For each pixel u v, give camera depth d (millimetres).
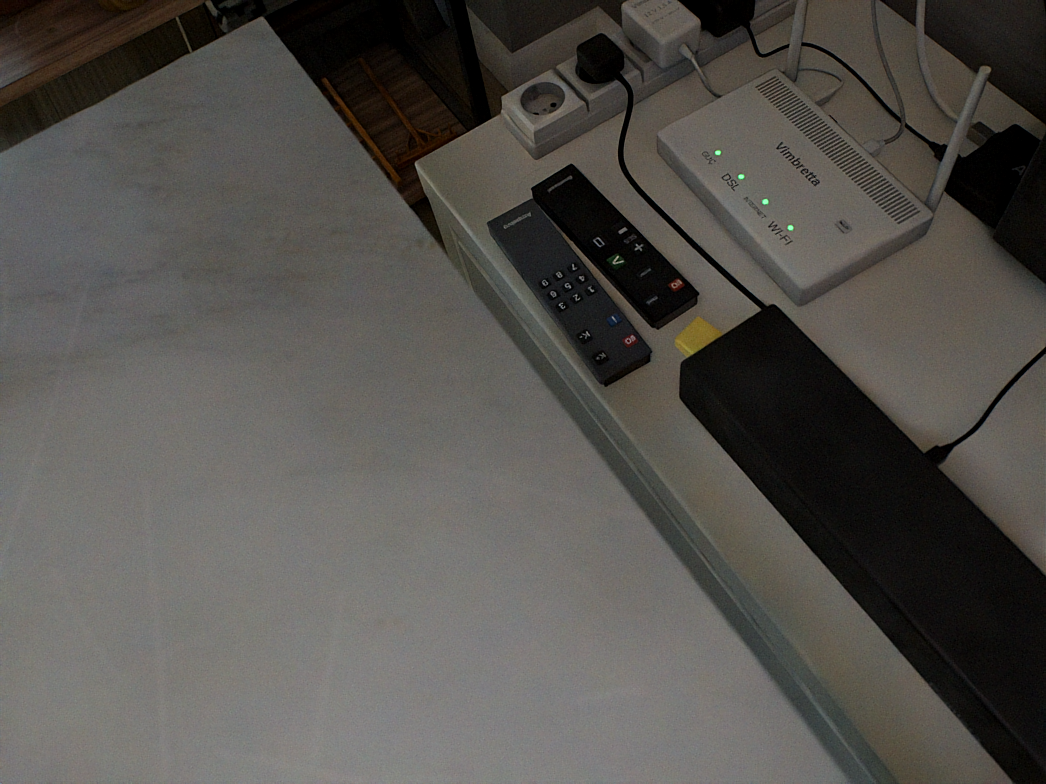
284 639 416
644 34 805
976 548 575
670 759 372
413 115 1419
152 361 496
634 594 404
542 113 838
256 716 402
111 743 406
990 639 550
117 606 435
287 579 429
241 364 487
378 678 403
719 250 772
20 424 489
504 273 792
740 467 674
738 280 757
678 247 779
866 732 591
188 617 427
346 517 439
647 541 414
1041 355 687
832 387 637
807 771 363
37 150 582
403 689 399
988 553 573
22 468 477
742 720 375
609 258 761
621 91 832
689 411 709
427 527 431
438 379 467
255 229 528
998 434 668
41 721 414
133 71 1665
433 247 505
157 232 538
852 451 615
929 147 776
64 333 513
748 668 384
